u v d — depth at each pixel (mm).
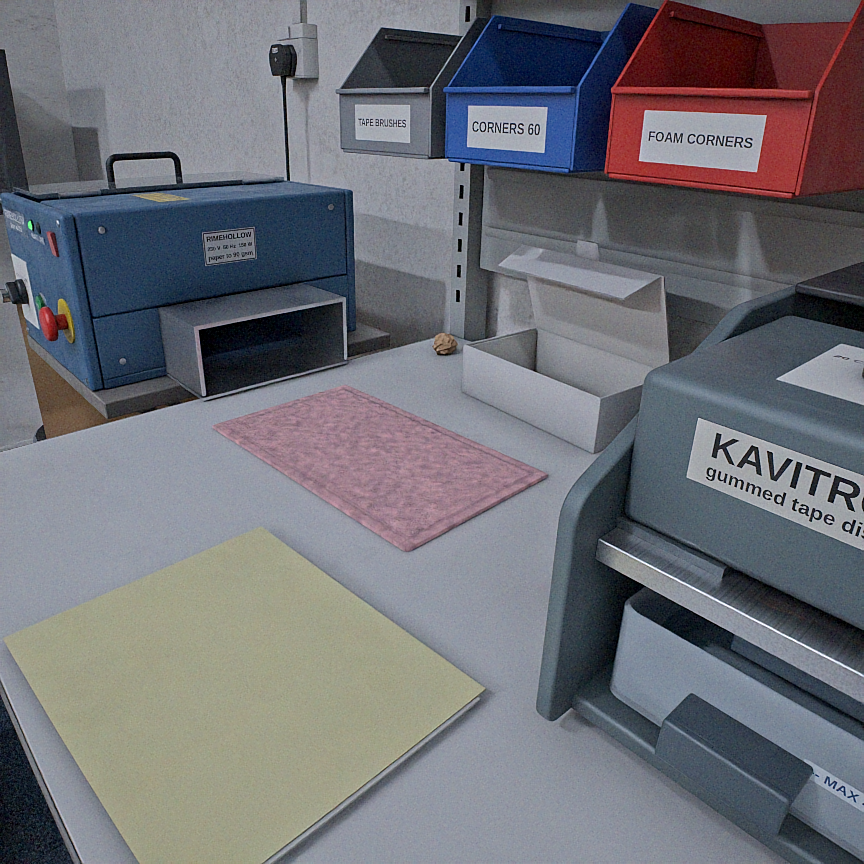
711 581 293
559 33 683
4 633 427
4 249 2223
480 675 408
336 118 1186
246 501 583
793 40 593
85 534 531
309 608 449
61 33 2092
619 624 375
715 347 327
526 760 354
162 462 642
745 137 440
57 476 613
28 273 870
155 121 1735
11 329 2318
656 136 486
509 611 462
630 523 325
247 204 834
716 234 710
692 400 283
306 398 780
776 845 291
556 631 331
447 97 622
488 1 833
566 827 319
